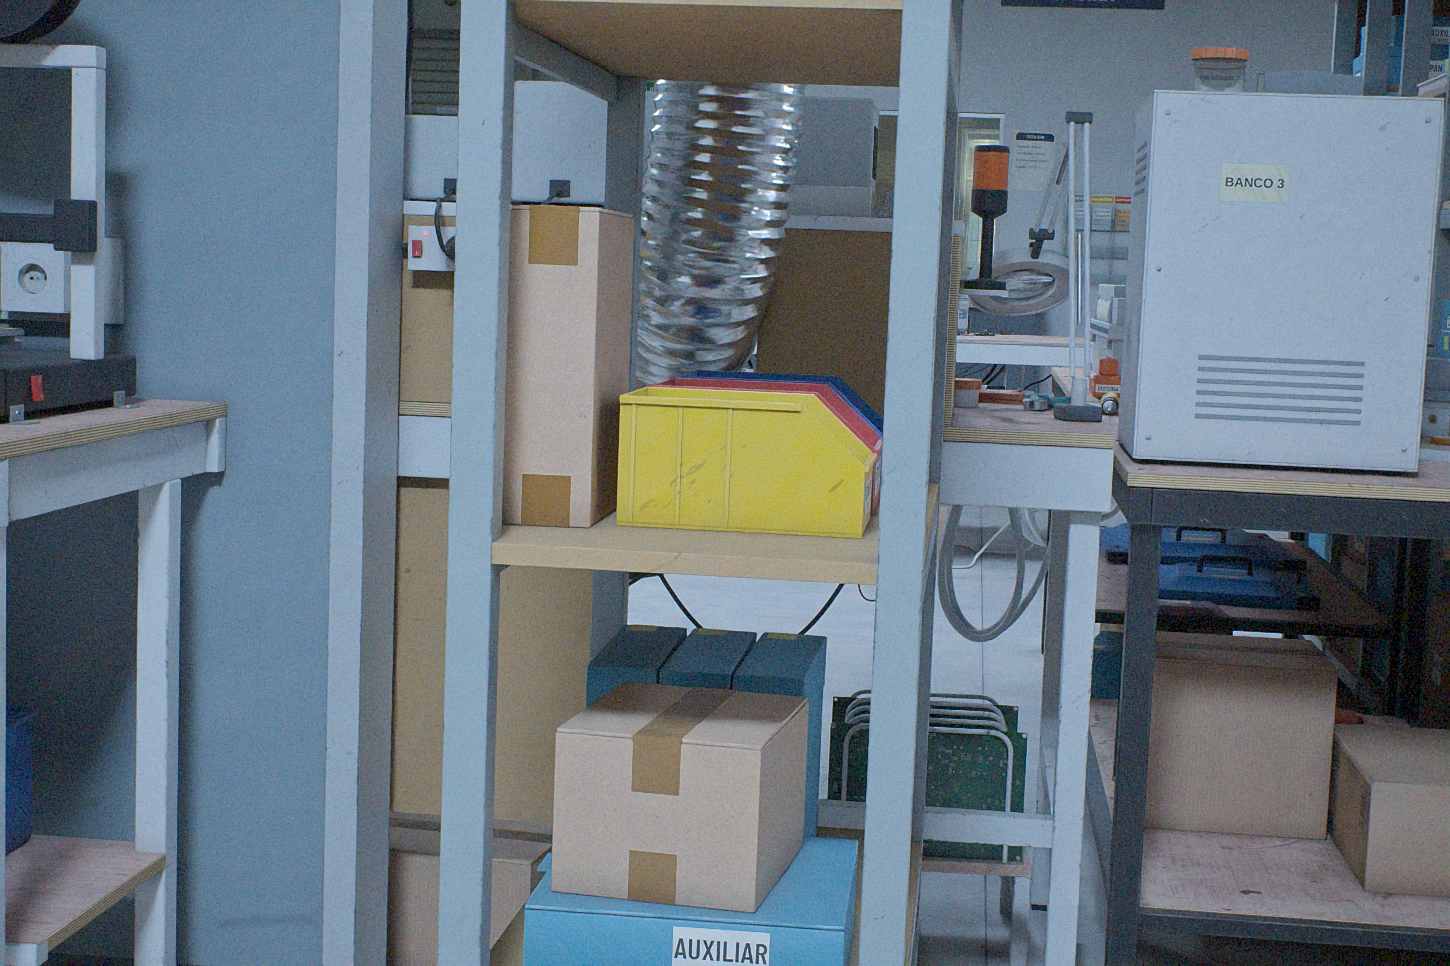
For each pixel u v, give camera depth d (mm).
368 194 2659
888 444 1803
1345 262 2826
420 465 2863
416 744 2935
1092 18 10402
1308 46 10291
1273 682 3239
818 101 2870
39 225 2427
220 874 2777
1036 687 5398
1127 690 2818
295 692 2740
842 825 2884
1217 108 2826
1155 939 3374
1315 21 10275
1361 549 5307
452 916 1893
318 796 2750
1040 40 10443
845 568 1820
